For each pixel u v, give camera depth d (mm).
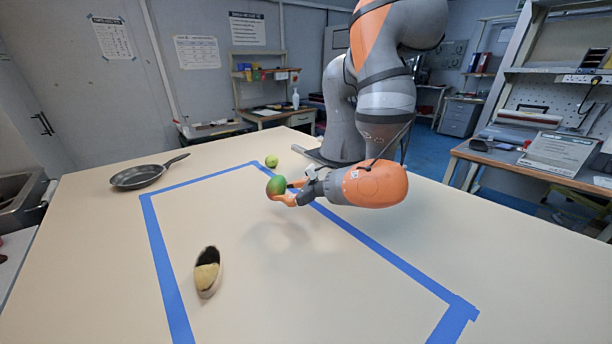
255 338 407
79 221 723
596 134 1314
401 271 527
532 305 449
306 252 586
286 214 731
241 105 2603
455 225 666
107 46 1771
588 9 2731
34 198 1075
